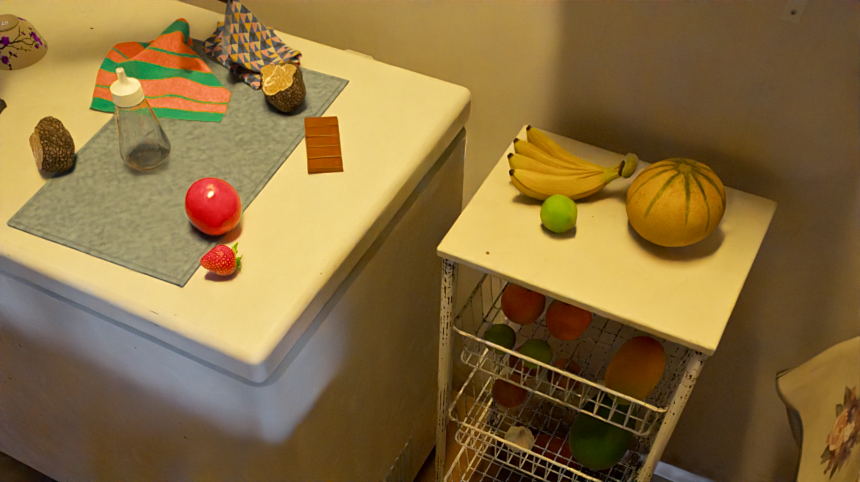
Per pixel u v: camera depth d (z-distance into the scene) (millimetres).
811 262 1314
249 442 1177
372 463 1539
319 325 1091
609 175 1181
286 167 1158
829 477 1208
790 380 1373
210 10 1532
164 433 1318
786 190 1243
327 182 1138
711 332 1078
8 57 1290
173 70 1263
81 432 1527
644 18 1155
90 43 1336
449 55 1354
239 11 1216
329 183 1137
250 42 1252
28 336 1289
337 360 1190
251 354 981
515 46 1284
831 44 1063
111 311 1060
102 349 1184
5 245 1091
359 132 1195
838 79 1091
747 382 1574
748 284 1405
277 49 1292
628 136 1305
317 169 1143
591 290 1124
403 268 1280
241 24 1227
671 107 1234
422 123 1202
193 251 1067
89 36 1347
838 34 1051
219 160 1163
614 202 1216
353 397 1309
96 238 1085
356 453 1432
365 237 1107
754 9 1077
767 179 1245
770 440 1662
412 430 1694
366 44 1418
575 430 1499
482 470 1951
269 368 1008
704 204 1079
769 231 1309
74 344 1221
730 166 1259
